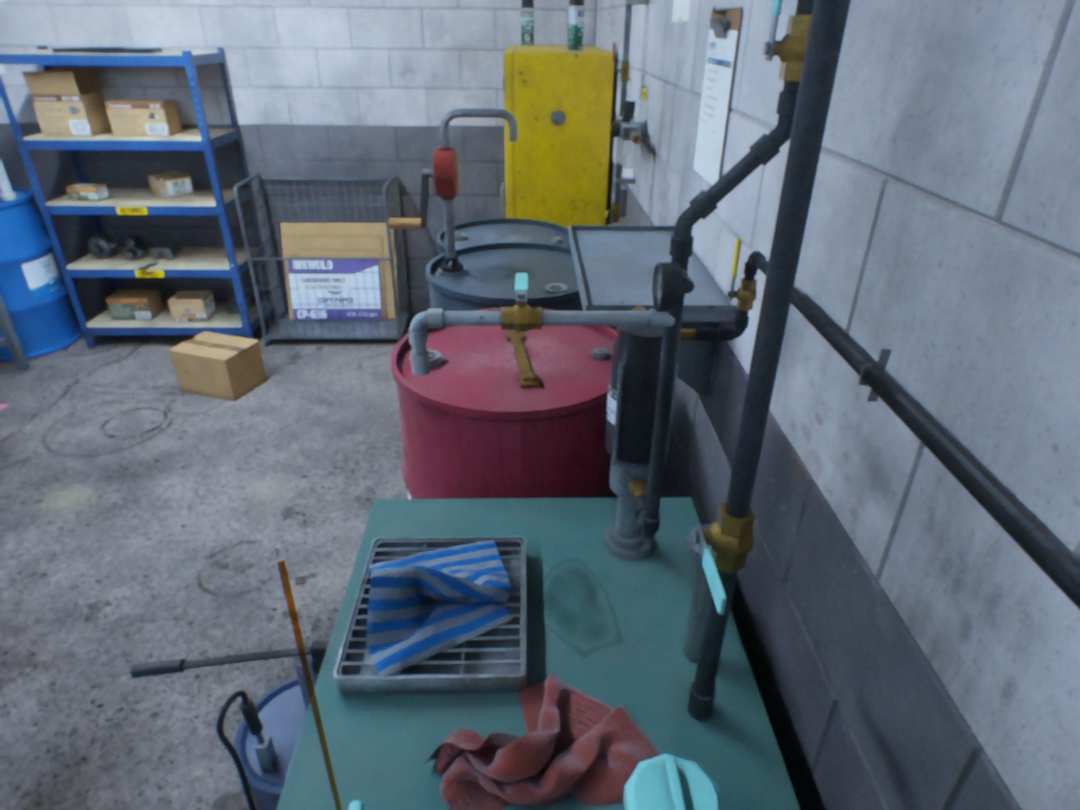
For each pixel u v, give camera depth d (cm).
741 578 124.4
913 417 57.3
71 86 353.7
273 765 146.1
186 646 220.0
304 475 302.9
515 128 196.5
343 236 426.9
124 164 408.4
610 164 314.1
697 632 99.4
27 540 263.9
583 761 85.9
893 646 72.7
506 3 371.4
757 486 115.3
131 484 296.0
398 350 162.5
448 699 96.2
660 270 75.6
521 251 239.0
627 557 121.3
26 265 387.5
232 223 426.9
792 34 69.5
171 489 293.1
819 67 54.5
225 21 373.0
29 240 387.0
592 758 86.2
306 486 295.8
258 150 406.1
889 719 73.5
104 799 176.8
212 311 427.2
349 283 432.8
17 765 184.6
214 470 305.7
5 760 185.8
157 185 391.3
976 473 49.9
